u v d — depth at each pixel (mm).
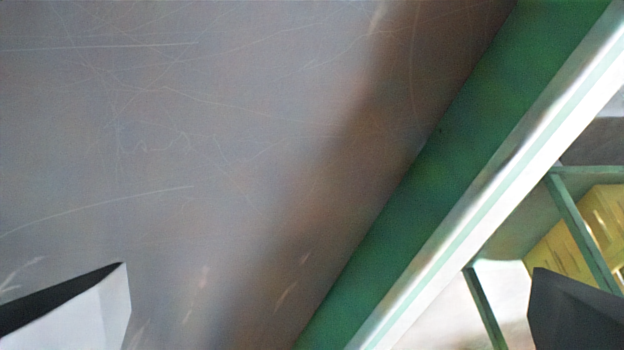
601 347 101
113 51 254
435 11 277
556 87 280
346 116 314
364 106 312
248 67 276
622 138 1999
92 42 249
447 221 349
